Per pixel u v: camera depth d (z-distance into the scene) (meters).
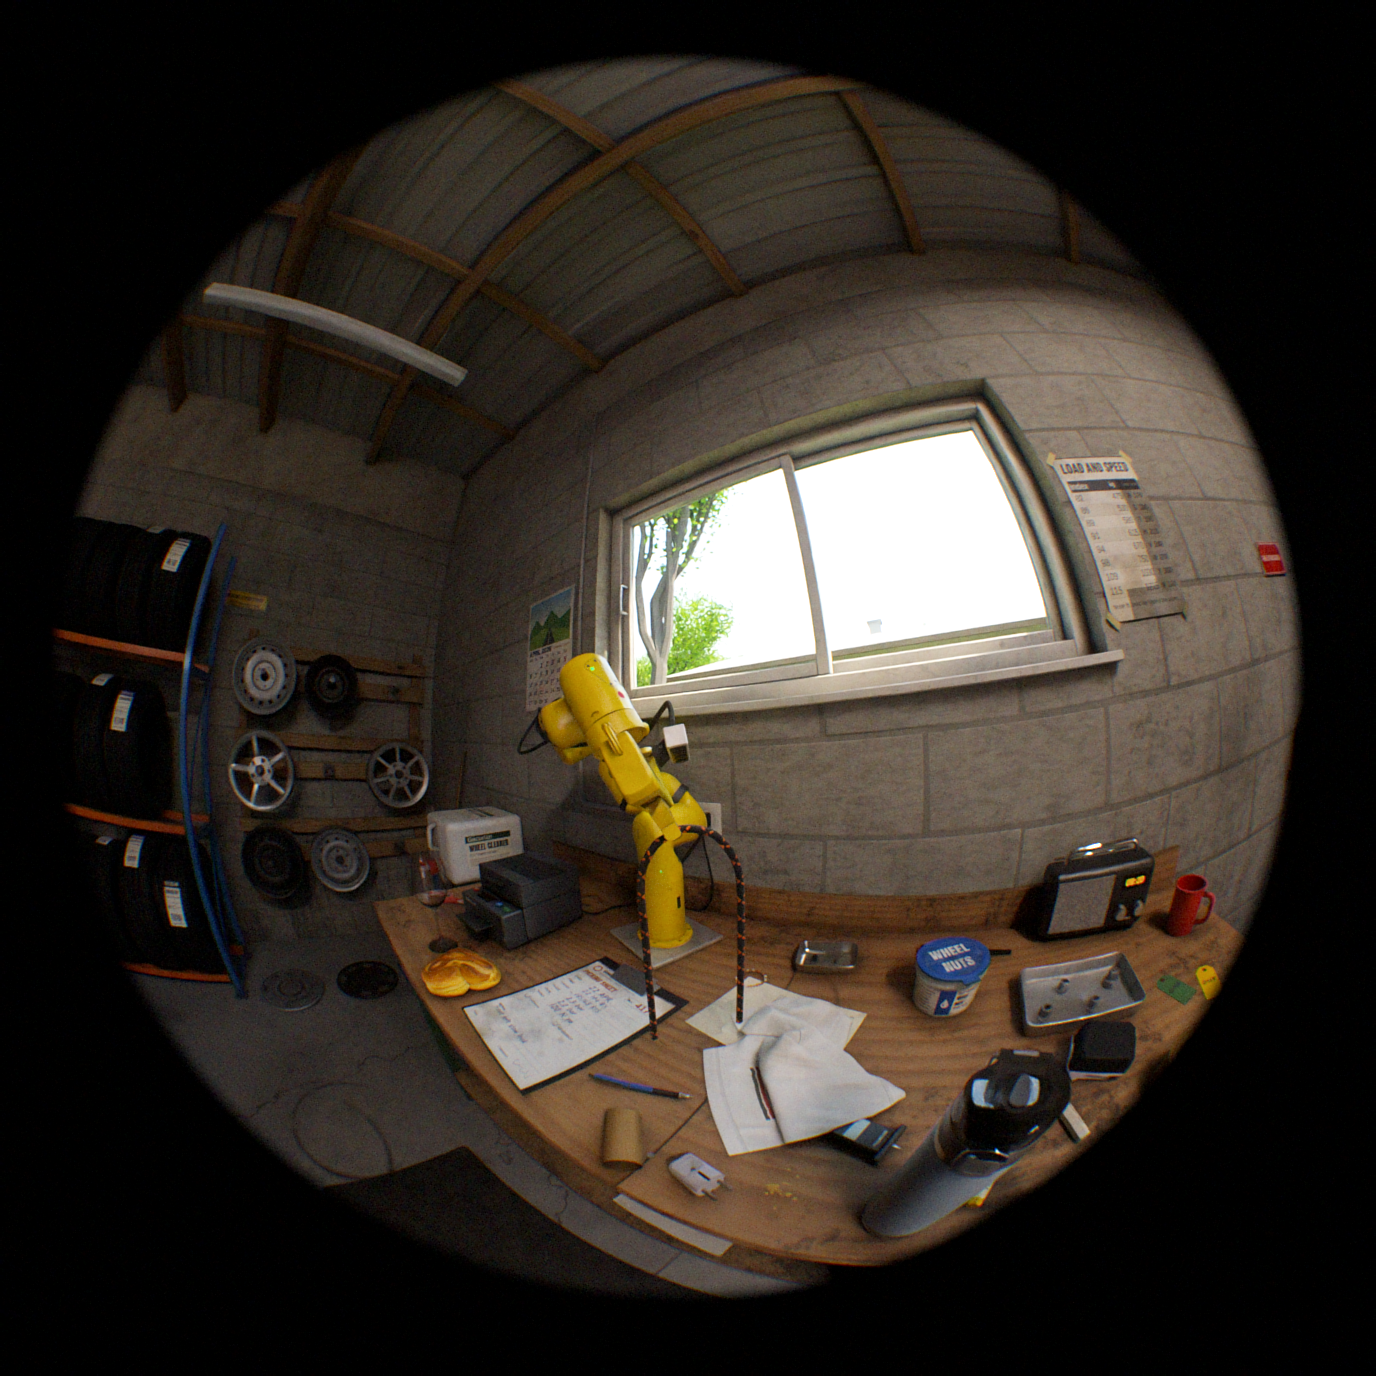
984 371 0.481
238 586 0.957
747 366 0.942
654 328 1.271
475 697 1.691
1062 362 0.300
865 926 0.582
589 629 1.199
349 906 1.310
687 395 1.084
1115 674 0.343
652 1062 0.296
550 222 0.546
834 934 0.601
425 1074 0.510
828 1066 0.231
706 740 0.894
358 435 1.562
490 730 1.555
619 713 0.427
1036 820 0.429
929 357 0.575
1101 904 0.218
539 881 0.676
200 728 0.705
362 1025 0.600
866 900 0.595
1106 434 0.277
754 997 0.437
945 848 0.539
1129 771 0.295
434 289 0.729
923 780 0.594
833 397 0.760
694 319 1.139
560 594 1.316
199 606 0.536
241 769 0.836
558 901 0.705
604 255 0.790
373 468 1.727
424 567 2.163
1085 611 0.427
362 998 0.758
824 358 0.774
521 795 1.355
